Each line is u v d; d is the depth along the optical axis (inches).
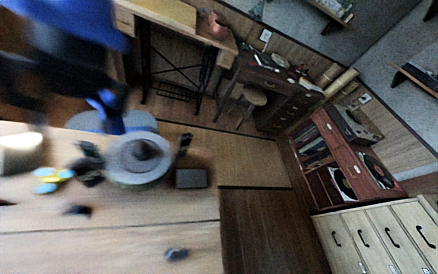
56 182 12.91
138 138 14.24
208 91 72.81
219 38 40.84
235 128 68.44
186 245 14.16
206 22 45.70
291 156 72.83
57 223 11.76
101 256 11.68
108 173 11.72
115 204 13.82
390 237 36.06
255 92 59.67
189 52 56.92
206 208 16.74
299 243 49.05
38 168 13.00
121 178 11.85
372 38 58.72
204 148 21.19
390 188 43.07
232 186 51.01
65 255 11.02
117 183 12.01
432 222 31.52
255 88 61.58
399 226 35.69
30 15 4.91
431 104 45.24
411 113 48.76
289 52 60.34
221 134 62.69
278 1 46.66
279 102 61.08
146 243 13.14
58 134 15.19
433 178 42.22
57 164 13.81
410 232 34.05
